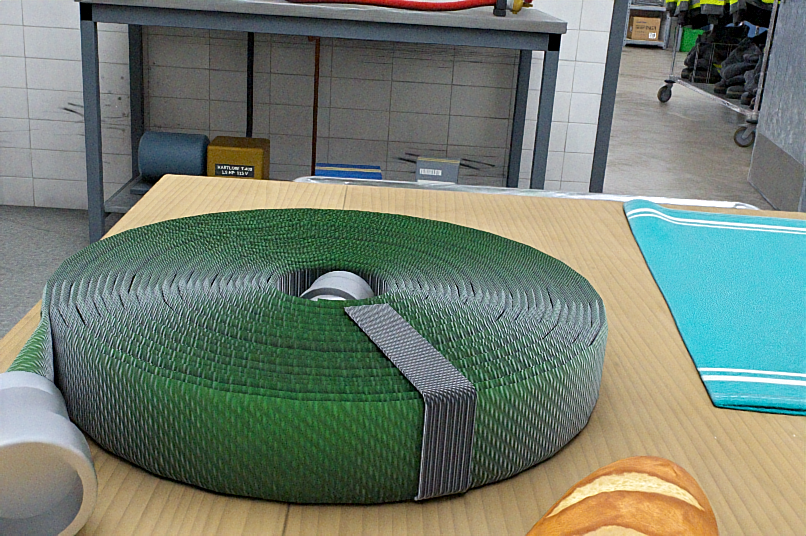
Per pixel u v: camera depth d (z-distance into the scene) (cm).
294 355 39.8
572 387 41.7
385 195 85.2
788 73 426.6
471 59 340.4
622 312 60.5
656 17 1234.8
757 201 441.2
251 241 54.0
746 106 596.3
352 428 36.3
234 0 273.5
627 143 562.1
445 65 341.0
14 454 31.6
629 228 79.9
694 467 42.3
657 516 29.8
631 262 70.8
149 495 37.5
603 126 347.5
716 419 47.0
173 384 36.9
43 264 296.6
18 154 349.9
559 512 30.8
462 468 38.0
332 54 339.5
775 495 40.5
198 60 339.6
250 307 44.7
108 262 49.6
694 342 56.0
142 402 37.7
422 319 44.4
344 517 36.9
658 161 516.4
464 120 347.5
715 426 46.3
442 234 58.0
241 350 40.2
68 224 338.0
